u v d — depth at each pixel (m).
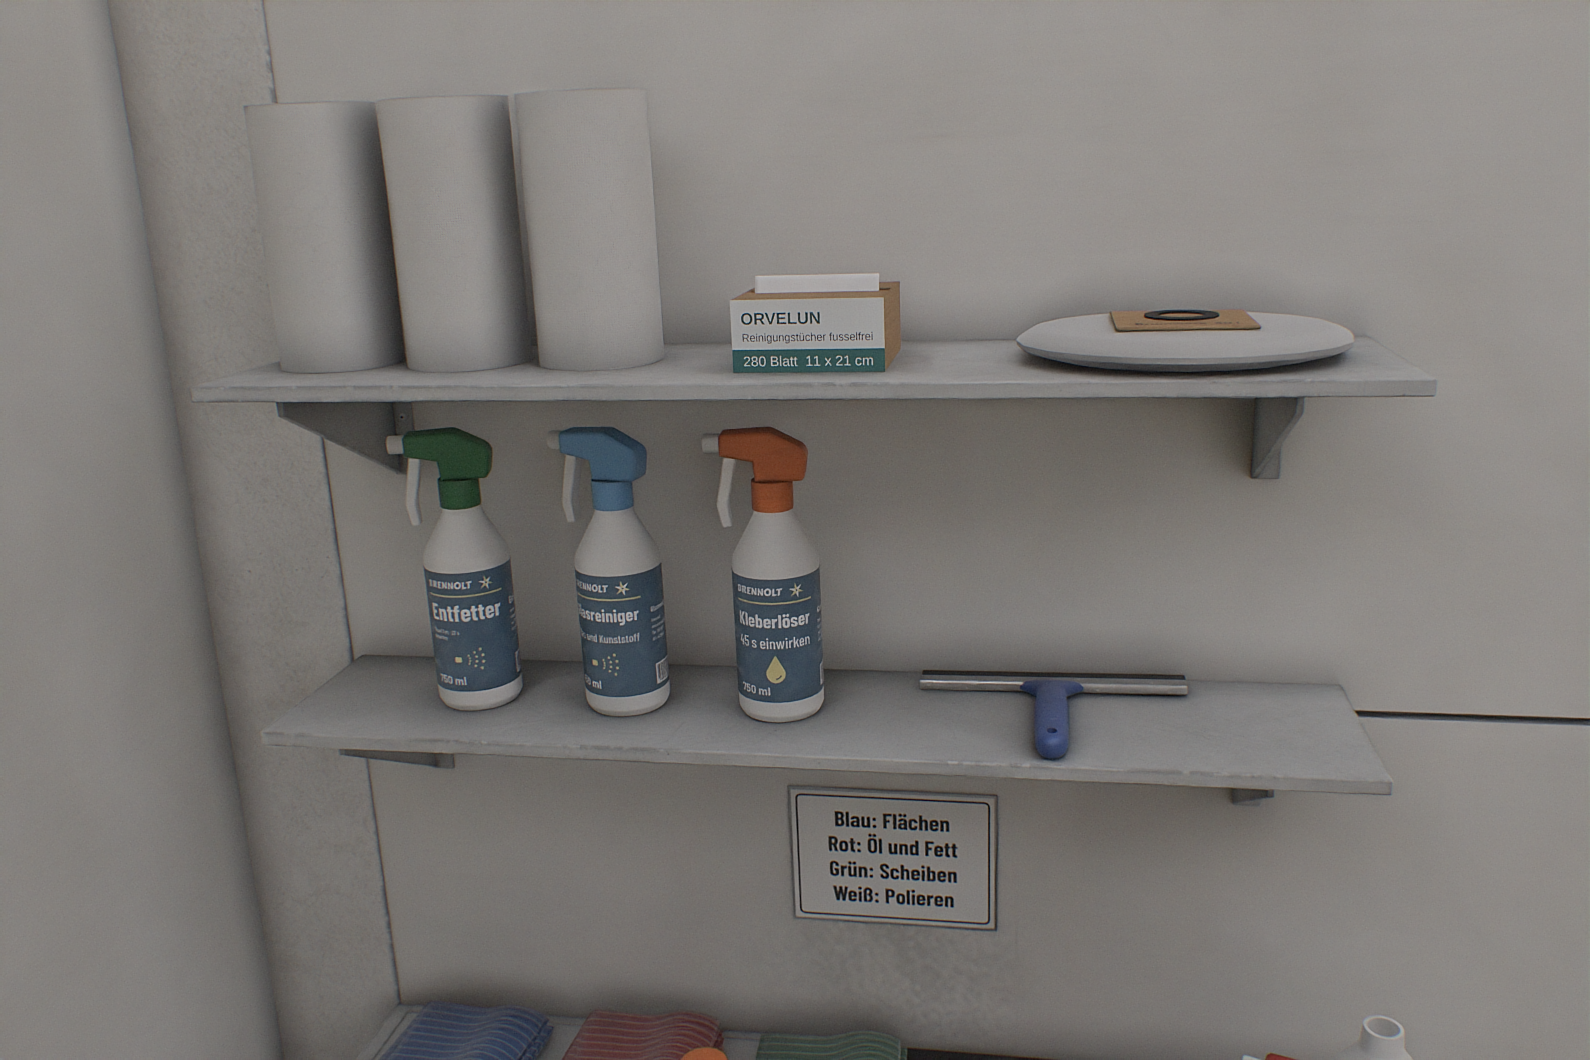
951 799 1.366
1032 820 1.360
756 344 1.097
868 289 1.121
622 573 1.213
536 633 1.399
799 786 1.392
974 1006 1.431
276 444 1.386
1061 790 1.345
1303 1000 1.363
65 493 1.239
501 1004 1.538
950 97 1.182
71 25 1.239
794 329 1.088
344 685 1.357
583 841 1.459
